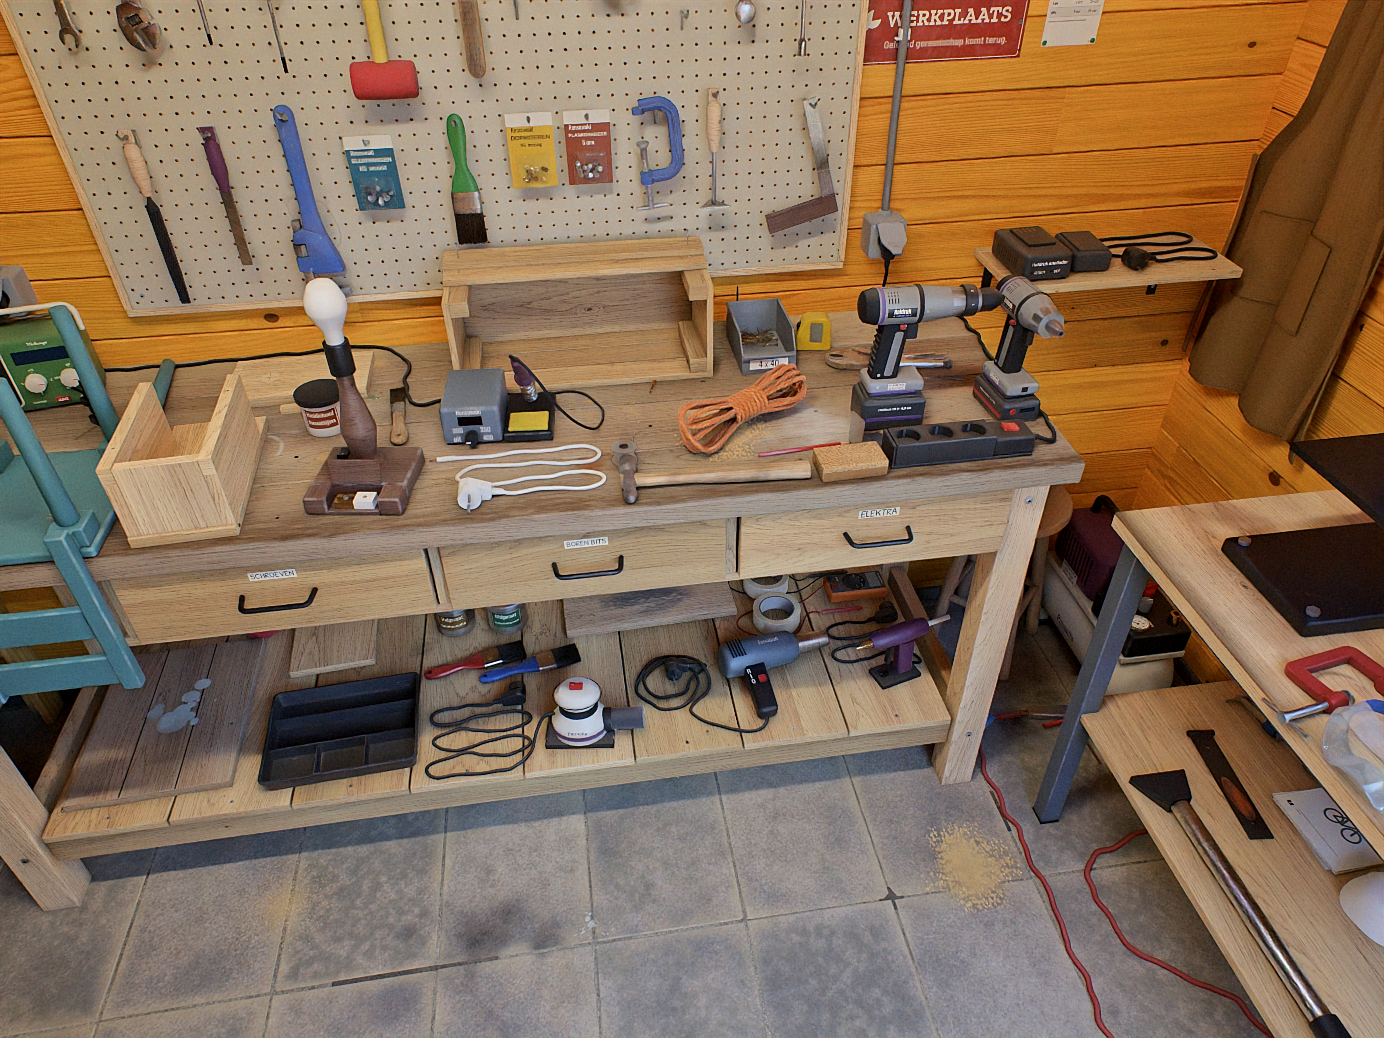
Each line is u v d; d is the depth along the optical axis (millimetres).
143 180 1616
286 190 1706
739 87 1716
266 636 2204
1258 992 1425
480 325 1888
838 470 1535
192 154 1648
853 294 2026
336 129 1658
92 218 1684
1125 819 2066
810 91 1738
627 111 1711
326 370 1815
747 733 1980
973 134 1857
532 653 2165
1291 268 1878
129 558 1418
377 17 1524
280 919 1903
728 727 1981
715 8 1633
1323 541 1501
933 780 2148
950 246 1993
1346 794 1174
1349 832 1626
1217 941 1498
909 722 1999
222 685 2071
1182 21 1790
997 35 1750
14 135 1614
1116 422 2346
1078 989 1781
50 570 1410
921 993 1776
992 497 1618
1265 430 1953
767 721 1987
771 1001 1766
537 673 2117
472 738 1976
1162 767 1742
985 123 1848
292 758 1937
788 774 2163
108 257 1727
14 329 1686
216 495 1408
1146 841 2024
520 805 2104
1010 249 1876
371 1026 1739
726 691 2070
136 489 1376
